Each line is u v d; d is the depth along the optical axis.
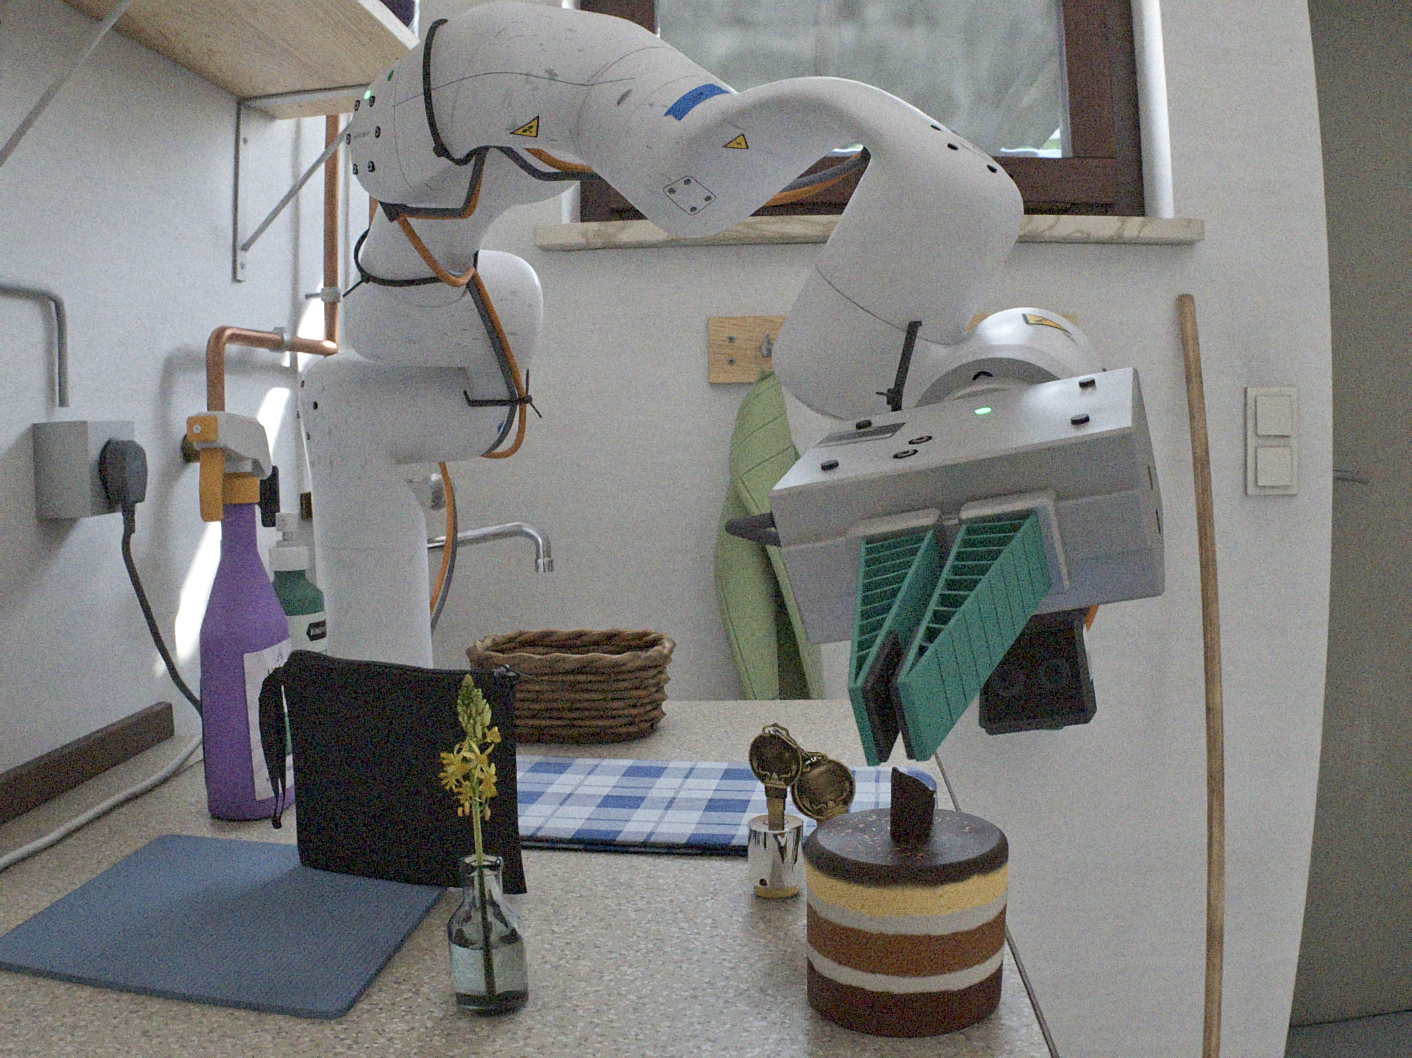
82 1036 0.439
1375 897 1.997
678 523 1.677
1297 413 1.607
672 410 1.666
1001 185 0.509
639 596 1.687
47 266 0.789
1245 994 1.682
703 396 1.662
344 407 0.933
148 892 0.598
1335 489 1.950
